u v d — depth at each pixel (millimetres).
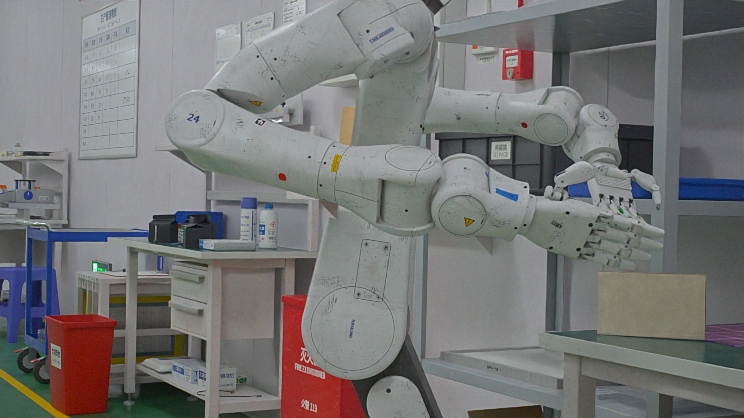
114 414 5034
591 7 2401
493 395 3491
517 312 3392
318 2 4574
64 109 8017
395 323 1738
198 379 4742
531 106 2179
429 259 3821
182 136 1550
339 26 1559
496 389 2672
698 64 2773
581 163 1488
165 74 6168
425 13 1637
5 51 9773
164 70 6183
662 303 1933
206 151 1541
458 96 2256
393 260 1738
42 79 8597
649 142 2711
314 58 1563
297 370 4069
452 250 3701
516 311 3396
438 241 3775
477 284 3575
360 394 1789
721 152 2705
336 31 1559
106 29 7136
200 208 5679
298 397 4059
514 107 2203
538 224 1499
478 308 3568
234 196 5176
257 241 5062
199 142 1542
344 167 1490
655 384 1786
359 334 1743
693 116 2785
